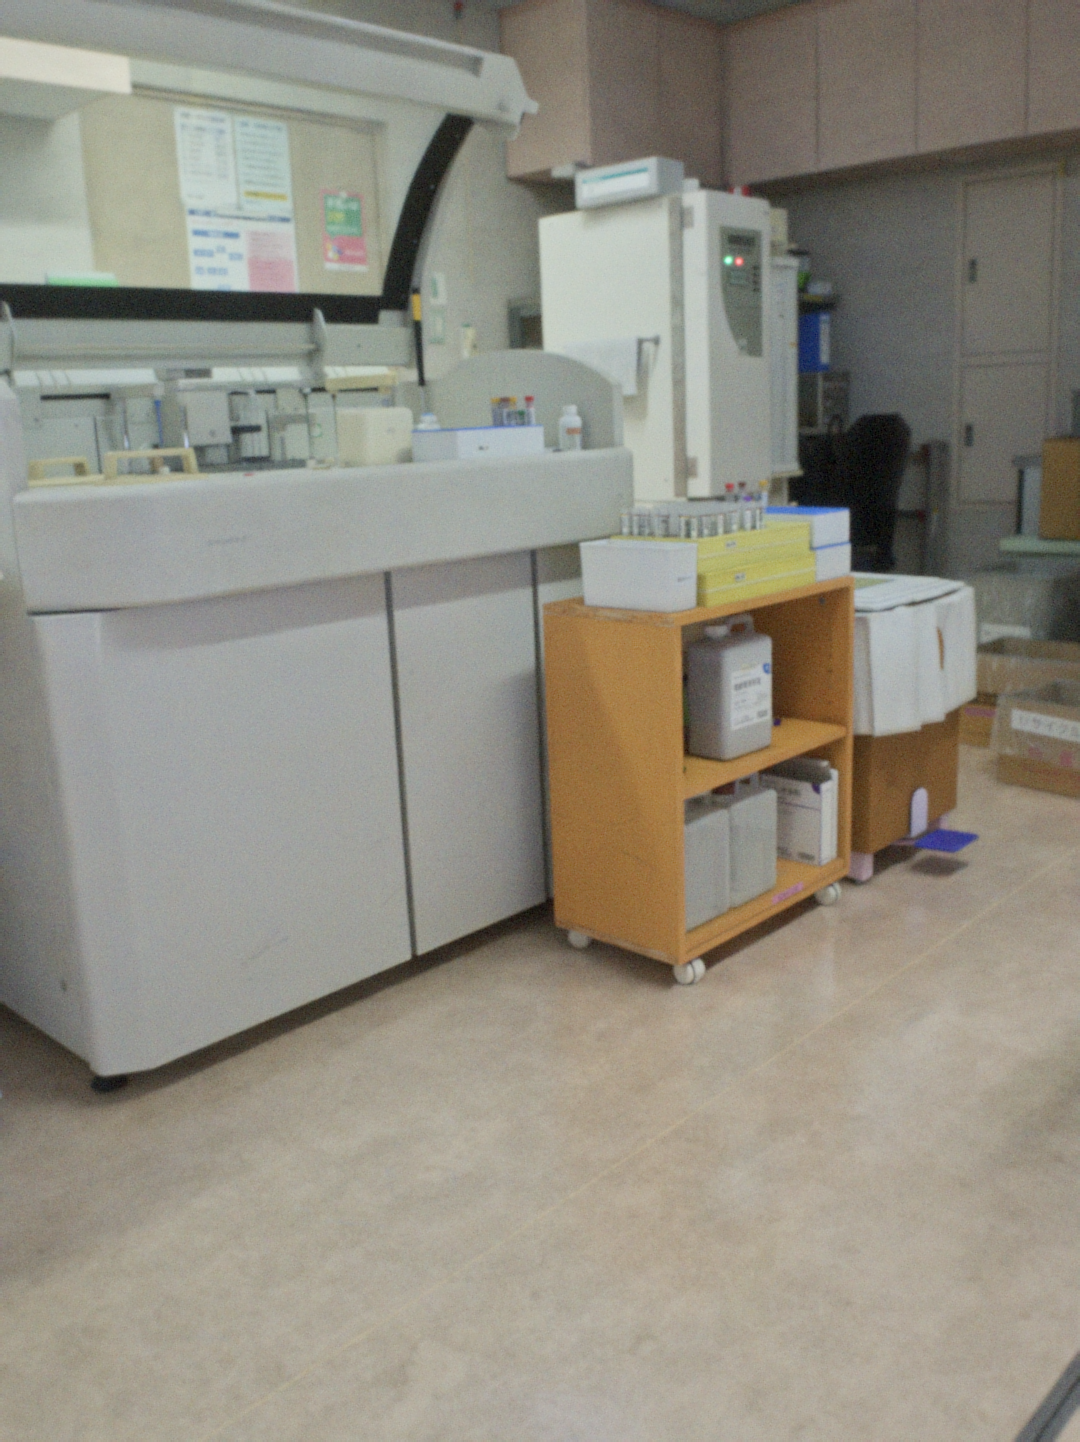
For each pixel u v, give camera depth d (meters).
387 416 2.248
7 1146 1.791
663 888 2.166
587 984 2.241
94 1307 1.447
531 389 2.704
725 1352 1.339
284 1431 1.254
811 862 2.522
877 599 2.523
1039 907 2.481
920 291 5.124
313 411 2.693
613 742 2.180
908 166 4.931
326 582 2.005
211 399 2.562
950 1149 1.690
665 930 2.182
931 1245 1.495
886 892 2.597
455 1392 1.299
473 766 2.296
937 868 2.717
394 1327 1.400
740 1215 1.573
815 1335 1.357
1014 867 2.700
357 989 2.260
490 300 4.901
